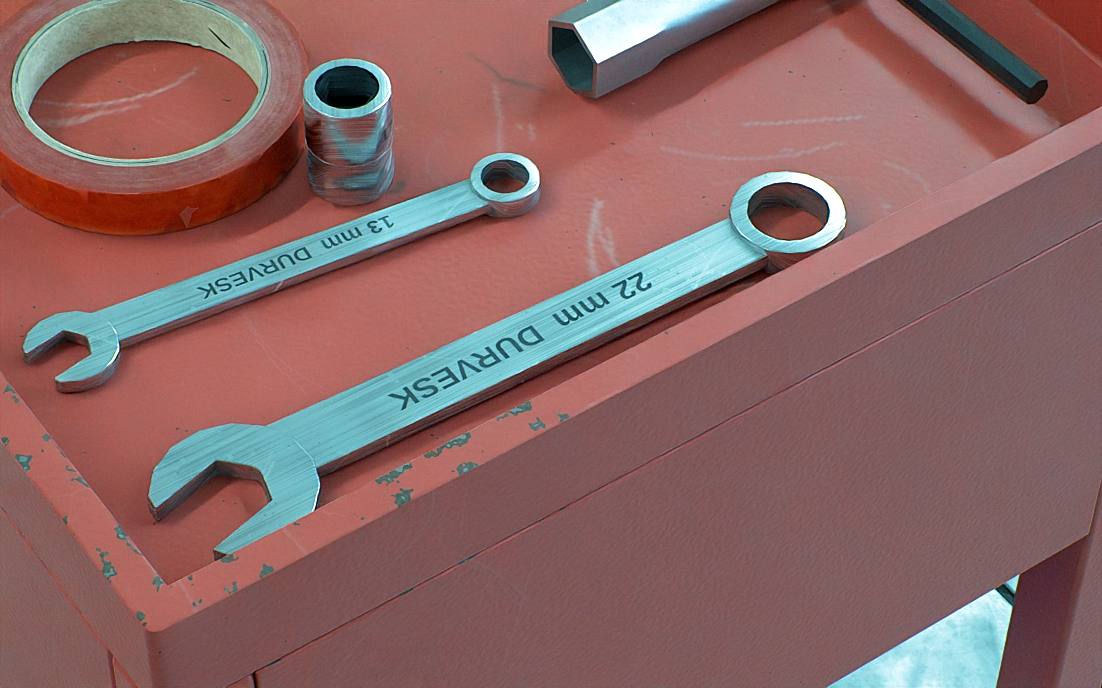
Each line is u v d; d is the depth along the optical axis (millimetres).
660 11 974
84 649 855
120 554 805
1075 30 1001
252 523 849
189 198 928
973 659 1757
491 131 970
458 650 883
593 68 965
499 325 902
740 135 970
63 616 859
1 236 935
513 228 940
